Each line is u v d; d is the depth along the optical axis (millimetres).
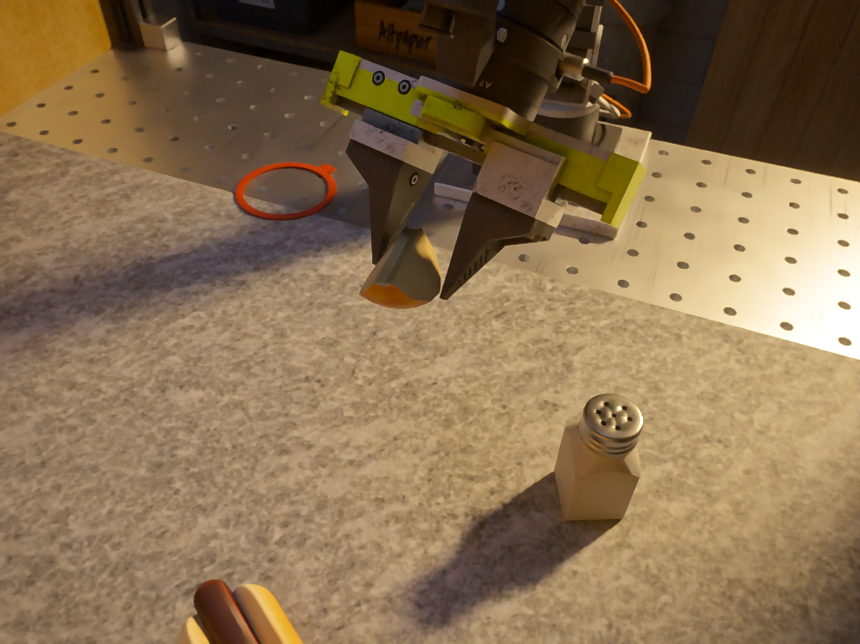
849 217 796
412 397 605
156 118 916
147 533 514
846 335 667
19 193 796
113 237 746
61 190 801
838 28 1700
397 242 399
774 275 725
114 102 943
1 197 790
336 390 608
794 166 1954
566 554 508
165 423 581
